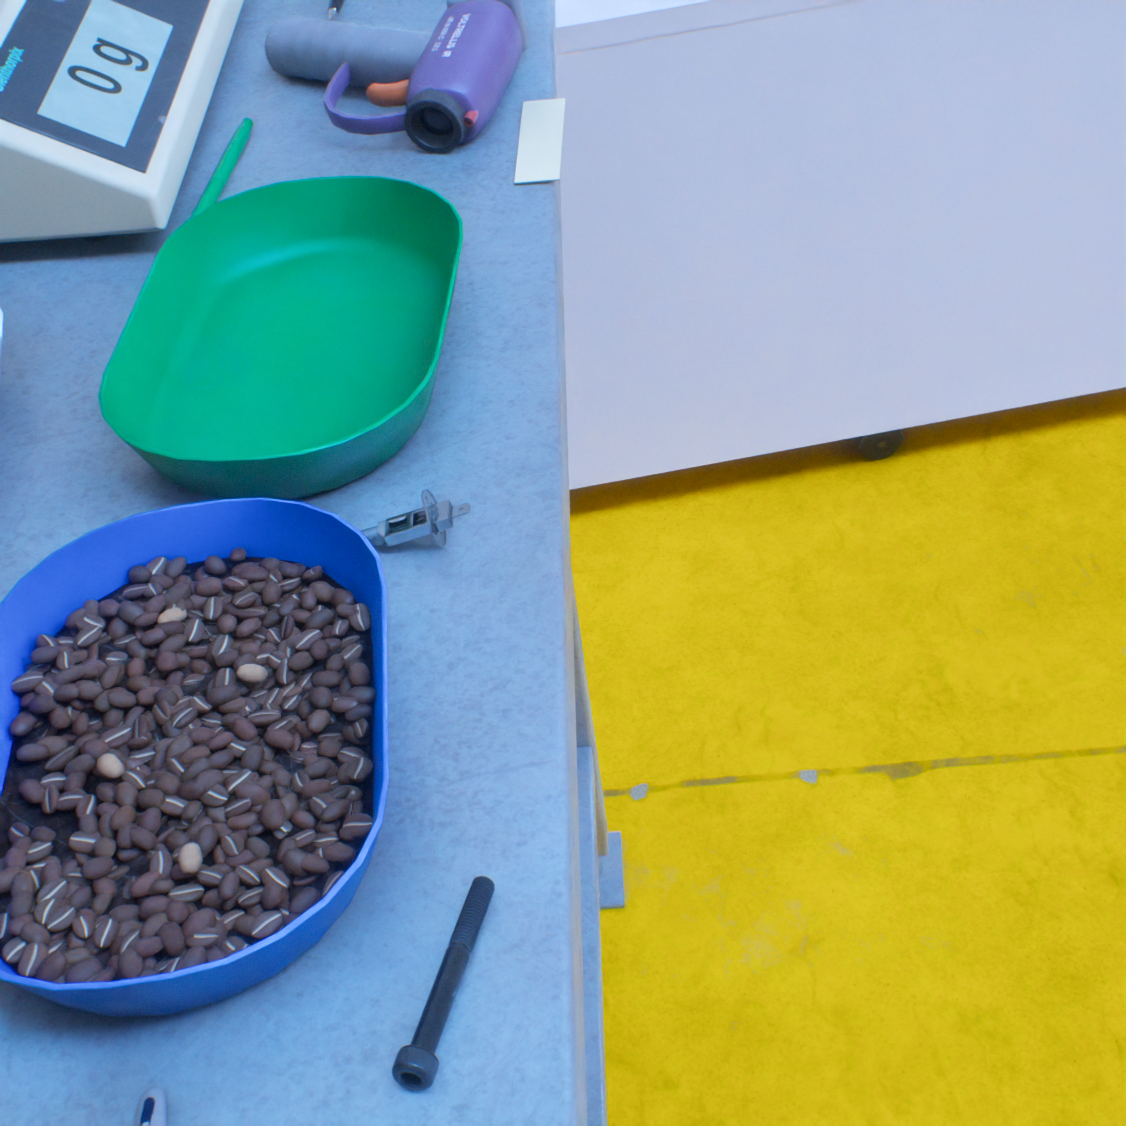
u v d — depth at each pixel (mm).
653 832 1766
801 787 1789
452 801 624
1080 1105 1502
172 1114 544
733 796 1790
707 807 1782
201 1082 551
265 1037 560
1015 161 1898
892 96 1827
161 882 589
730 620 1982
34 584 689
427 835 614
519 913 585
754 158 1847
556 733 643
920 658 1907
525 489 752
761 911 1680
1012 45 1813
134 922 582
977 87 1836
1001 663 1889
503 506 745
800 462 2180
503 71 1000
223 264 896
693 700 1896
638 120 1799
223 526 714
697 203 1870
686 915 1686
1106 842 1700
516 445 776
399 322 855
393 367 827
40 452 810
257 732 639
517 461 768
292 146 1007
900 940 1640
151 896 585
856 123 1840
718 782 1806
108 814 614
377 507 754
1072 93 1858
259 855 596
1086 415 2187
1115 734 1799
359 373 826
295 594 695
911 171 1886
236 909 581
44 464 803
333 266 900
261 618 680
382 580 663
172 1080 552
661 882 1718
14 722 651
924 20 1780
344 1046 554
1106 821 1718
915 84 1823
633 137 1810
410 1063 531
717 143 1829
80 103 936
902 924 1653
